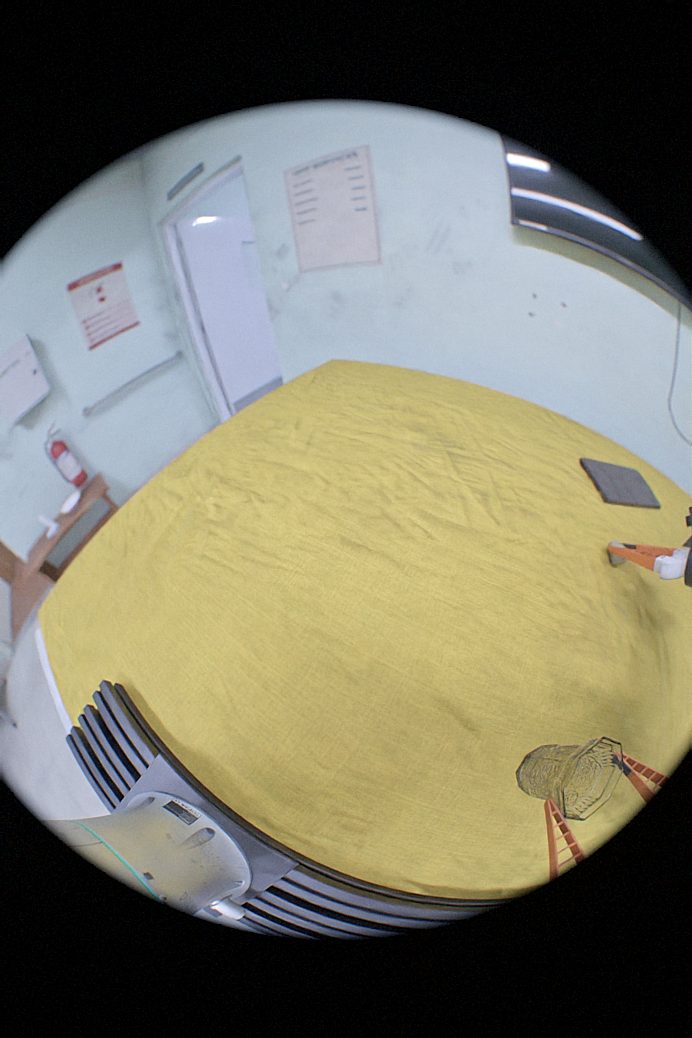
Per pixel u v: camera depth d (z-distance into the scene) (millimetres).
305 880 68
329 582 329
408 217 447
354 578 330
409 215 438
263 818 142
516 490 398
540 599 271
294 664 265
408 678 243
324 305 914
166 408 1786
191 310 1403
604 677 175
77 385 1047
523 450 470
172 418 1879
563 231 185
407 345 882
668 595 193
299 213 555
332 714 226
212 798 147
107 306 911
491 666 233
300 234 648
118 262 739
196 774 172
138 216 548
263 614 308
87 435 1280
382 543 359
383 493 420
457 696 220
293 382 792
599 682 174
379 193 394
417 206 395
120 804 94
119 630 293
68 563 1271
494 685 218
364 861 99
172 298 1257
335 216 533
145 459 1814
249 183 432
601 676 178
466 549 337
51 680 217
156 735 195
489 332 656
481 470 437
